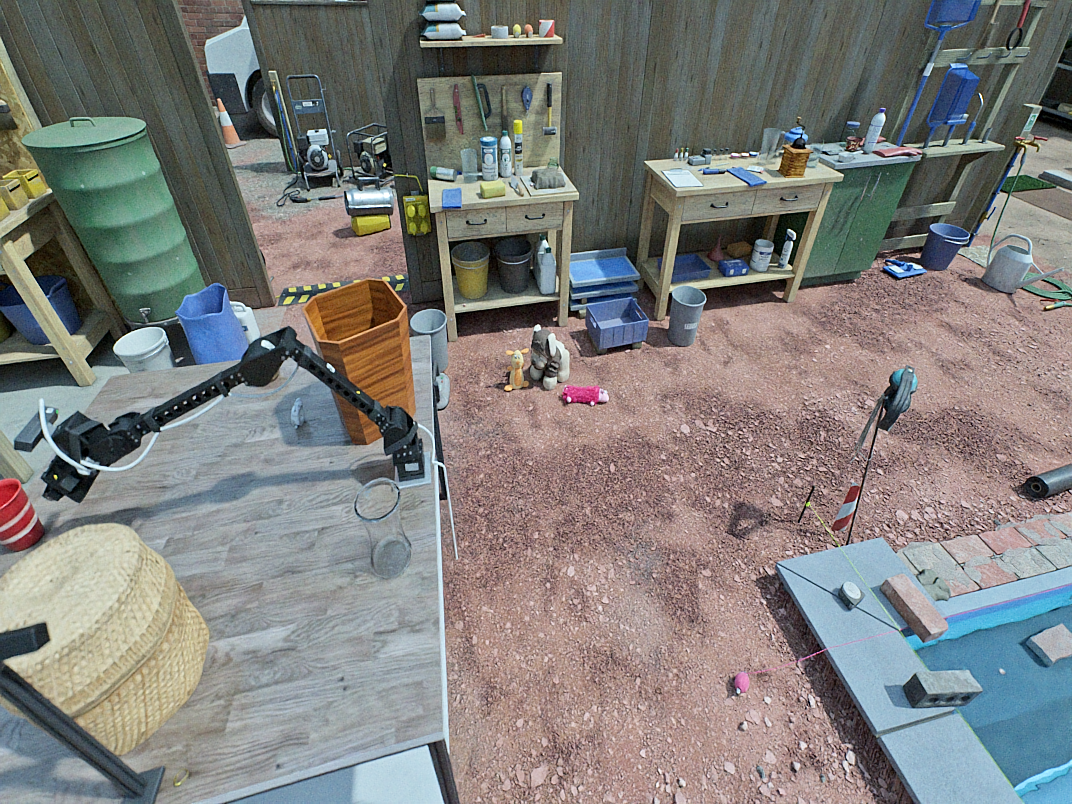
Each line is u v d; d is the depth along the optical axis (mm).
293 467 1516
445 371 3293
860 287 4156
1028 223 5105
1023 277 3992
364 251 4622
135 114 3059
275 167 6401
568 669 1931
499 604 2123
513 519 2442
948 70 3655
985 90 4077
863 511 2485
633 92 3440
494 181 3095
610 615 2088
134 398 1748
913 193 4466
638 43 3280
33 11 2718
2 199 2716
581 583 2194
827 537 2374
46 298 2908
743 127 3761
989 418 2989
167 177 3267
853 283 4206
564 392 3073
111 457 1170
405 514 1390
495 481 2617
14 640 652
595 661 1952
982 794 1565
